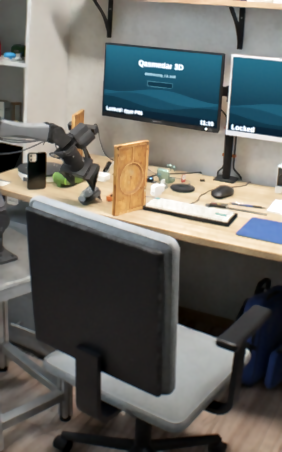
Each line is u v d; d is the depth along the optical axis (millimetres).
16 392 1976
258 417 1919
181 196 2203
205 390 1430
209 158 2527
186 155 2572
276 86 2219
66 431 1687
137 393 1391
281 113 2219
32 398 1952
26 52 2510
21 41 2880
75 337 1359
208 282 2578
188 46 2526
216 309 2572
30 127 1792
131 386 1419
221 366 1541
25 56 2784
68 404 1842
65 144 1866
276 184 2288
